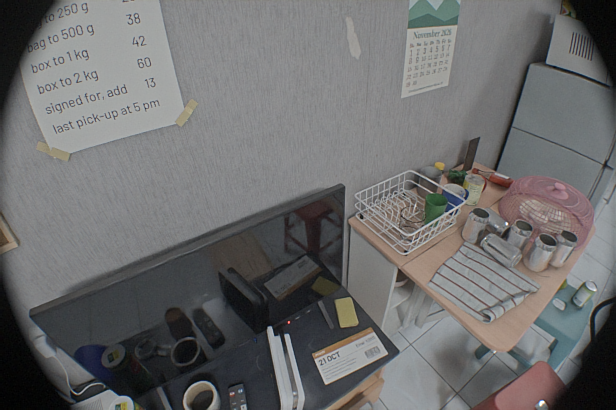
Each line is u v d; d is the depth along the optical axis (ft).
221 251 1.933
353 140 2.932
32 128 1.429
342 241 2.681
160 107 1.791
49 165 1.578
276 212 2.074
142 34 1.531
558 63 3.761
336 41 2.272
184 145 2.023
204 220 2.422
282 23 1.970
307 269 2.588
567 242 2.463
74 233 1.856
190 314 2.060
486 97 4.001
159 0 1.505
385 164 3.426
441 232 3.090
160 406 2.304
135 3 1.430
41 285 1.859
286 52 2.096
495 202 3.589
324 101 2.501
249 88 2.081
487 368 3.991
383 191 3.511
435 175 3.751
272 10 1.886
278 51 2.059
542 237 2.607
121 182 1.893
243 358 2.696
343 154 2.952
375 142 3.133
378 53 2.560
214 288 2.066
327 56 2.298
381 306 3.567
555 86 3.863
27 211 1.603
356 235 3.498
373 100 2.812
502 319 2.268
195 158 2.116
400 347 4.418
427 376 4.006
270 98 2.211
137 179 1.948
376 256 3.263
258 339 2.858
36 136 1.462
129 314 1.756
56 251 1.831
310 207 2.206
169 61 1.687
